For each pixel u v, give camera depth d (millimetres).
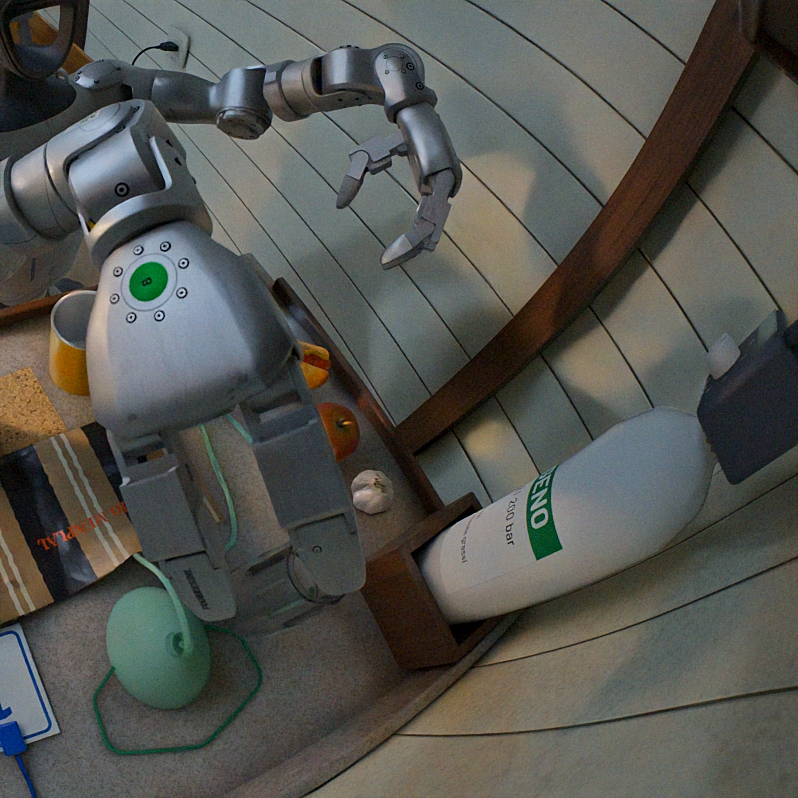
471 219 511
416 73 351
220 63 965
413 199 599
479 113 450
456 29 434
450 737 229
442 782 181
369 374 749
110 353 208
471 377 512
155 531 194
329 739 334
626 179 260
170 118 584
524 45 351
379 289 700
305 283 876
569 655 201
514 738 168
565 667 192
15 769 351
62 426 555
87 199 236
